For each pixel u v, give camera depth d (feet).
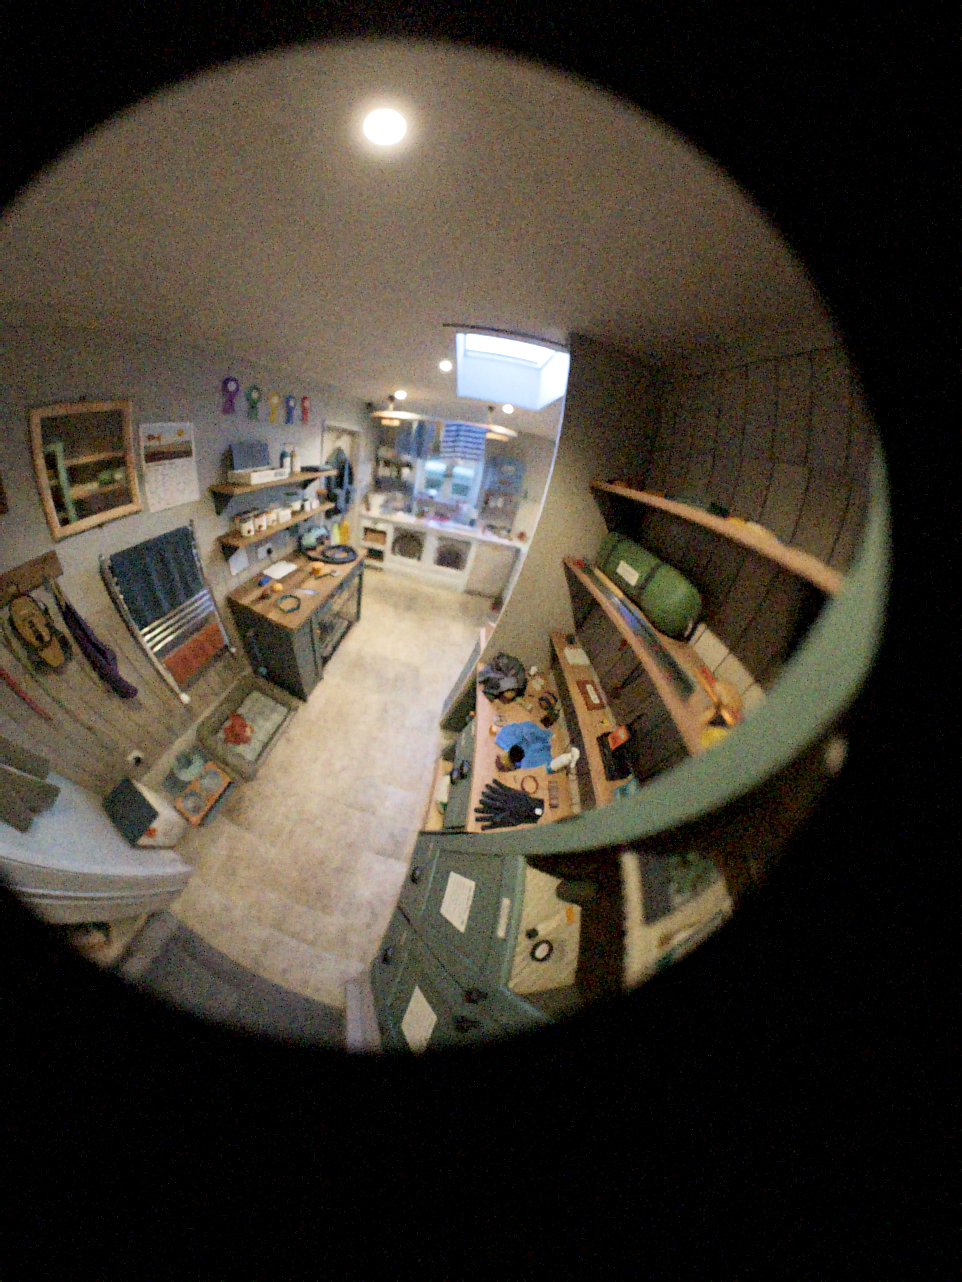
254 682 4.618
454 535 9.451
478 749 2.091
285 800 2.642
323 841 2.035
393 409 9.223
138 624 2.073
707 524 0.548
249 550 4.615
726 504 0.619
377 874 1.537
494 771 1.794
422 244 0.906
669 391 1.108
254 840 1.731
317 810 2.591
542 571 2.655
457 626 8.206
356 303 1.890
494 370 4.780
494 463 9.217
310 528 6.283
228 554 3.848
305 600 4.394
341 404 6.694
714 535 0.752
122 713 1.742
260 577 4.886
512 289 1.203
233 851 1.395
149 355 1.529
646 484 1.695
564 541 2.422
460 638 7.617
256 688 4.693
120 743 1.524
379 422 10.262
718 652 0.521
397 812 2.711
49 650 0.824
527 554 2.653
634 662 1.430
